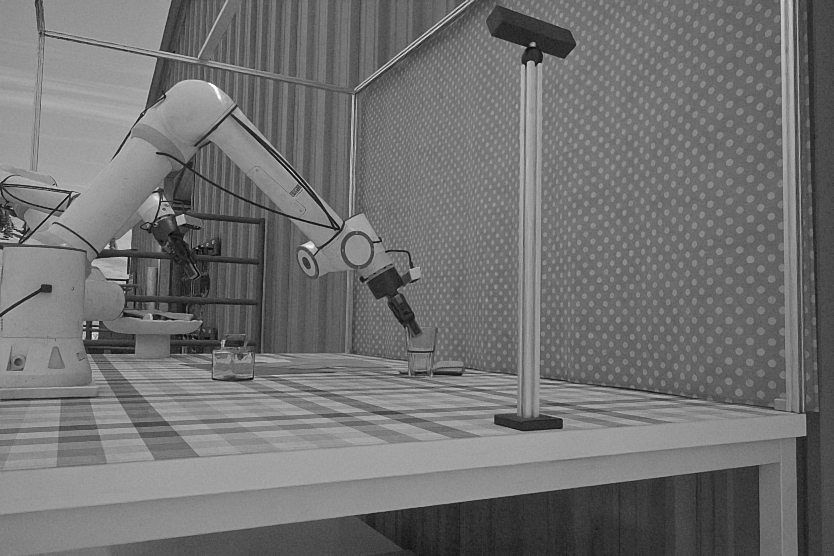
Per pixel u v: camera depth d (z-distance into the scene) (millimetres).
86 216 1181
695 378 1184
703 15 1216
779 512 979
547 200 1608
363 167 2641
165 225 1746
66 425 742
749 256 1115
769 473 996
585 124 1488
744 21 1148
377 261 1488
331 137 3336
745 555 1293
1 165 1864
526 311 804
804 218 1039
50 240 1141
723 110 1168
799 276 1010
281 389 1181
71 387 991
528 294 804
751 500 1288
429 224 2095
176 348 6117
